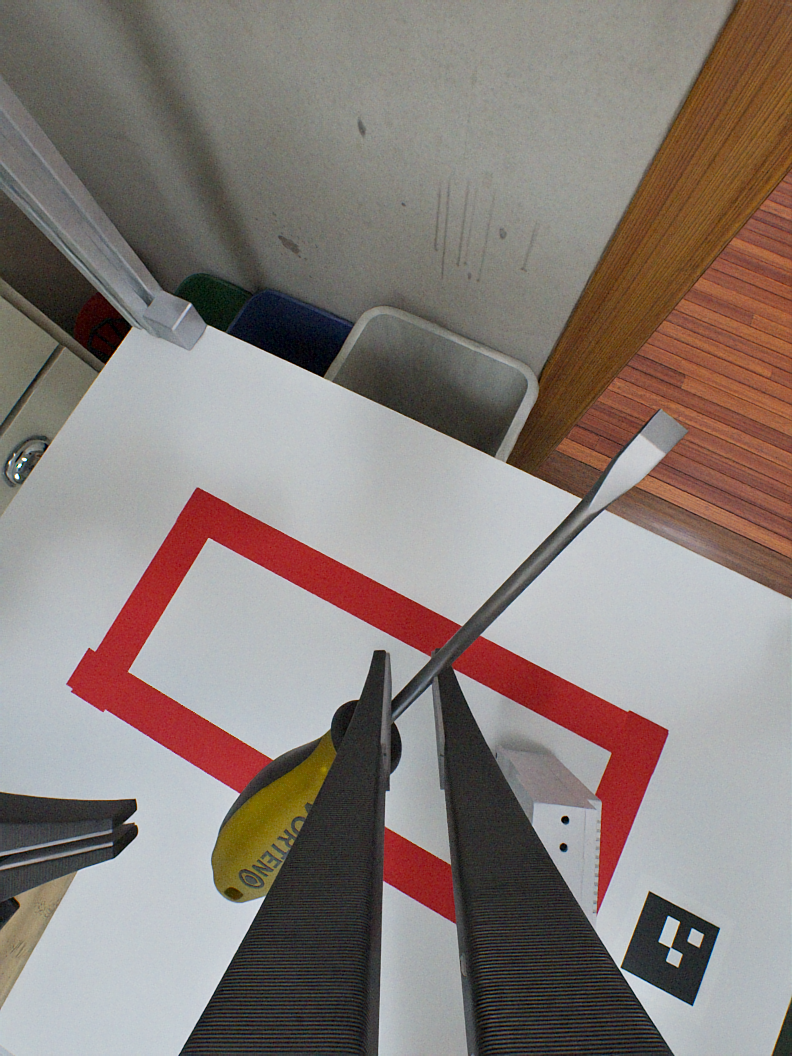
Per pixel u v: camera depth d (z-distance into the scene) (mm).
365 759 91
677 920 341
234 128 652
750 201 422
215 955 344
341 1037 52
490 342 835
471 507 413
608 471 90
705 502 1321
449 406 1045
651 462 88
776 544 1291
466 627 109
